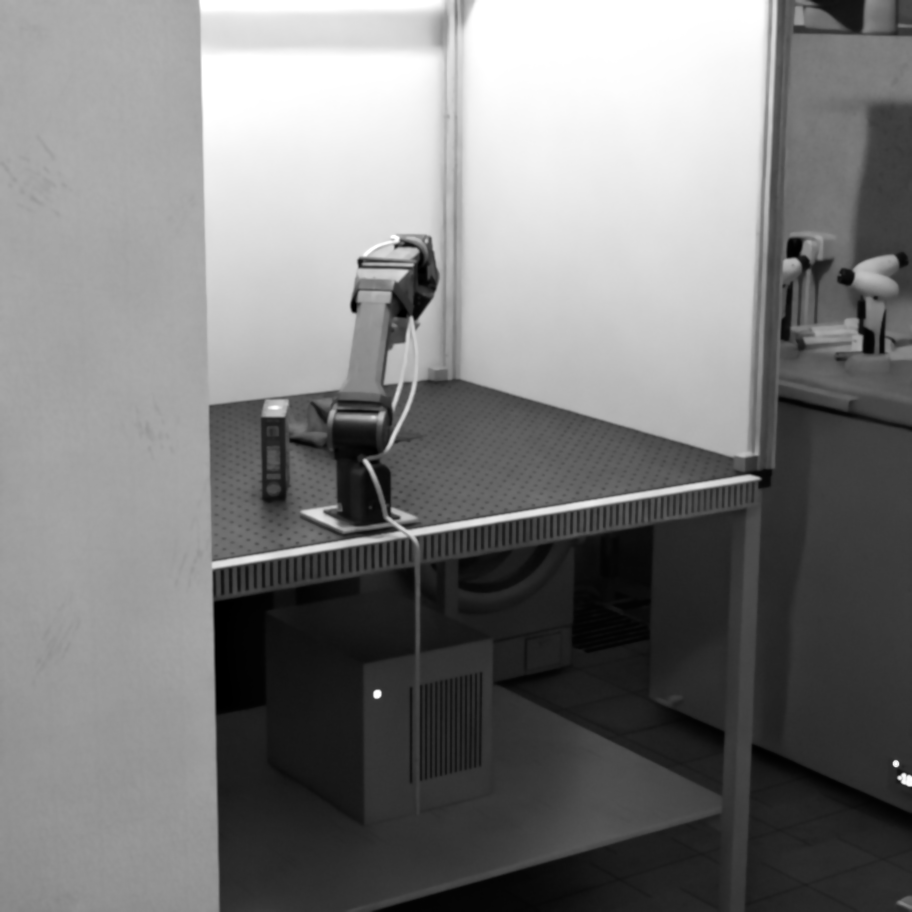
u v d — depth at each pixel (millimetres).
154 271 1058
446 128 3912
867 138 4631
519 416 3669
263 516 2950
